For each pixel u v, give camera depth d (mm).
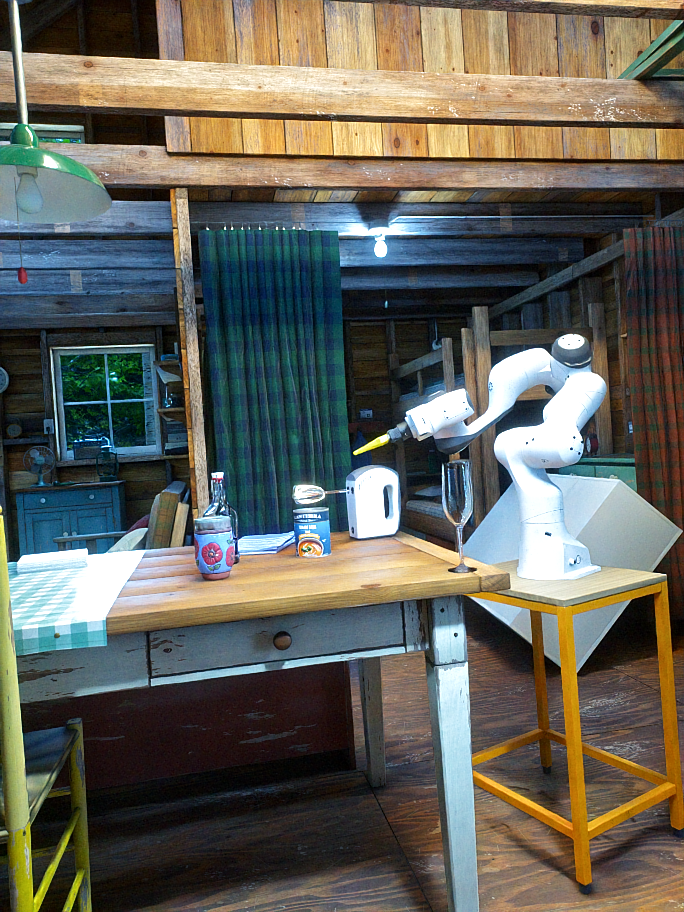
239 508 2849
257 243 2871
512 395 1972
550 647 2835
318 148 2881
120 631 1176
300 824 1874
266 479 2869
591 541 2852
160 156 2775
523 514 1776
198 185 2807
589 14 1843
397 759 2215
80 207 1703
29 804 1175
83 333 5575
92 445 5592
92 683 1225
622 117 2505
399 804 1942
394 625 1334
